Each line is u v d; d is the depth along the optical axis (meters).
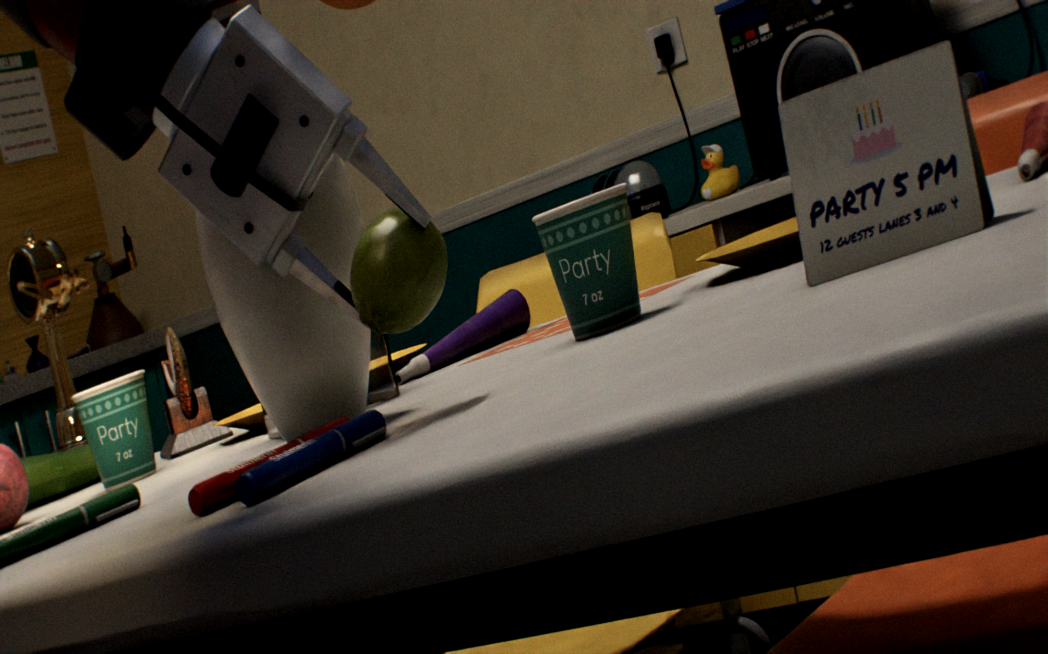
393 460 0.842
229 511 0.895
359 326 1.118
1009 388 0.573
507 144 3.865
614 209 1.167
